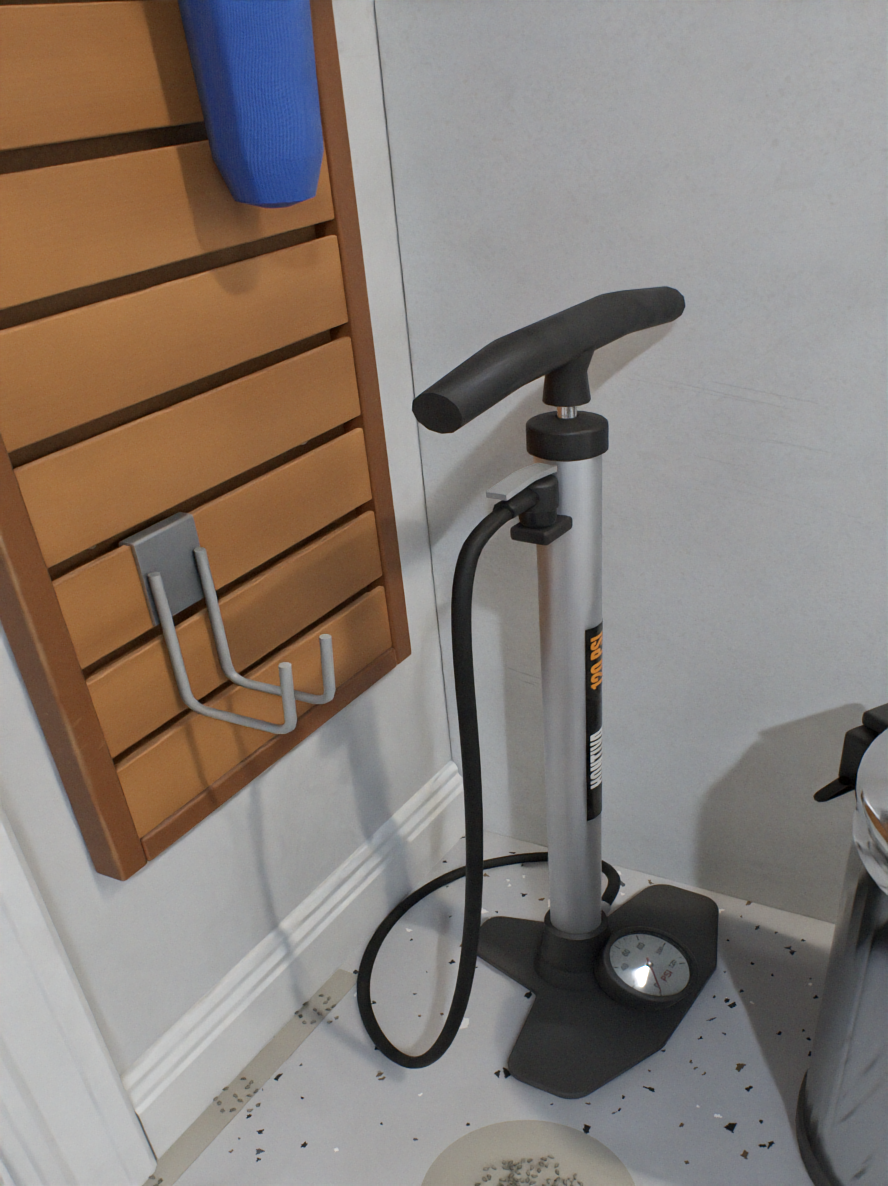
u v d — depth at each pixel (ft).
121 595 2.145
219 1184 2.711
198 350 2.147
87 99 1.797
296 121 1.904
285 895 3.050
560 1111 2.843
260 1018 3.013
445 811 3.641
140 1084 2.677
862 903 2.129
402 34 2.420
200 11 1.810
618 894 3.519
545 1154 2.737
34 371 1.847
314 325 2.417
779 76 2.156
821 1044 2.490
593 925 3.065
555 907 3.041
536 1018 3.061
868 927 2.118
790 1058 2.949
